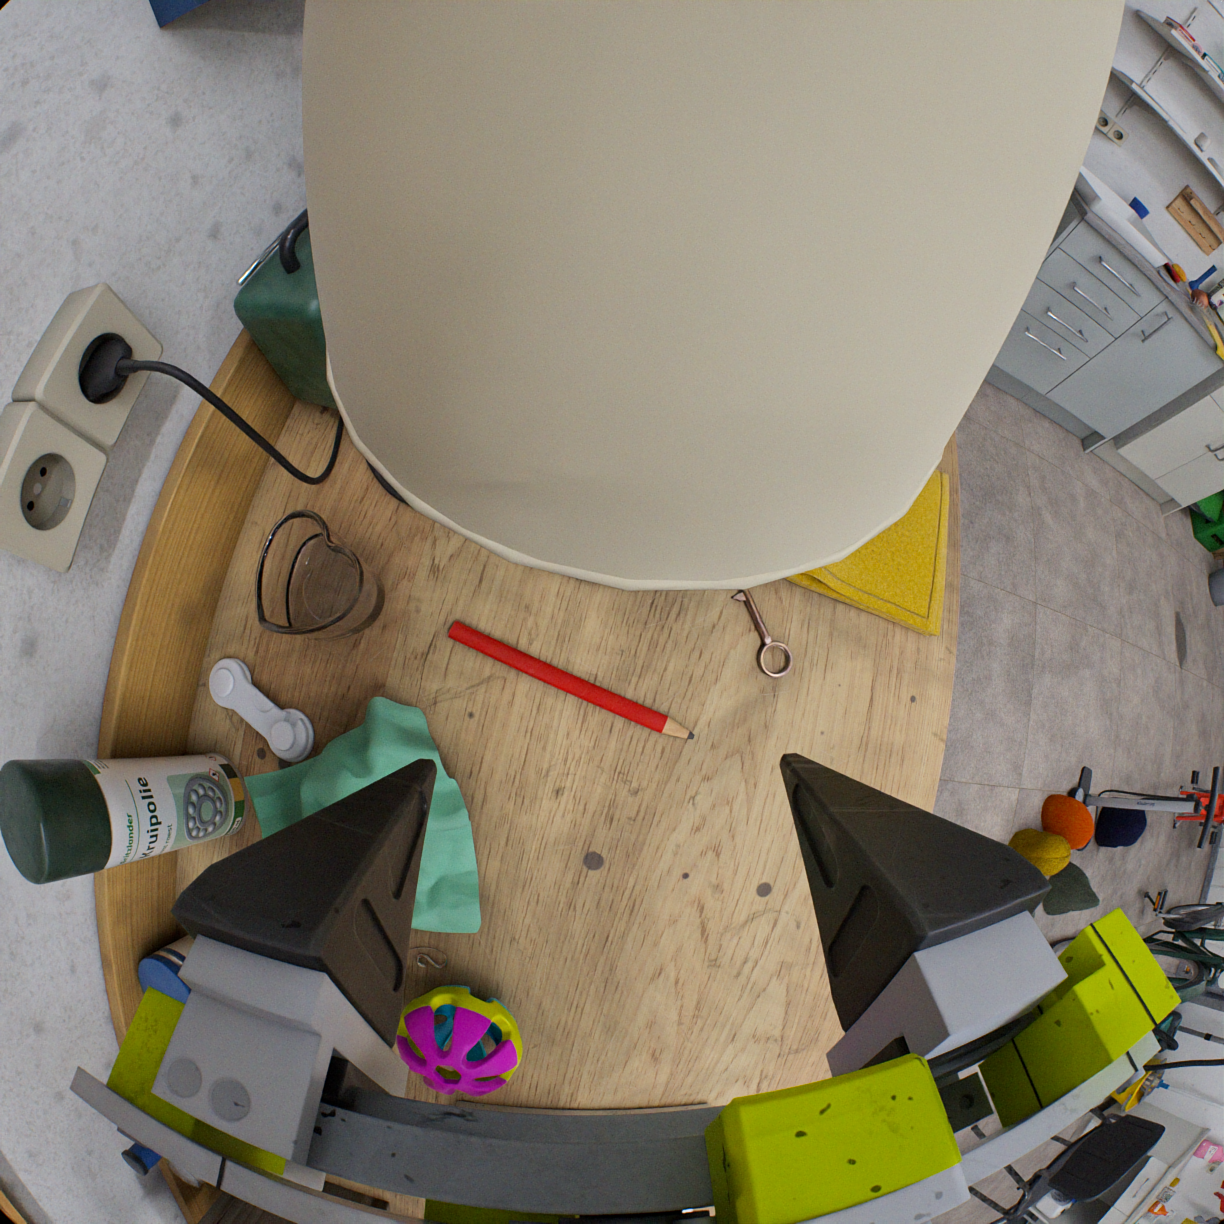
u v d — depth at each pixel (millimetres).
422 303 72
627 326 67
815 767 102
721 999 304
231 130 172
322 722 324
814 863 86
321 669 331
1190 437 1063
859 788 91
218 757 303
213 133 159
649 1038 295
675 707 345
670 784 334
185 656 299
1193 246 624
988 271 55
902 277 55
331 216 66
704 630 356
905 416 87
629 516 107
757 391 75
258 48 134
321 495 355
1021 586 1385
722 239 52
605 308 64
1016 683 1319
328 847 69
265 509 350
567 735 336
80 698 211
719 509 104
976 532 1405
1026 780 1261
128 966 200
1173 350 837
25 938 118
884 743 349
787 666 351
